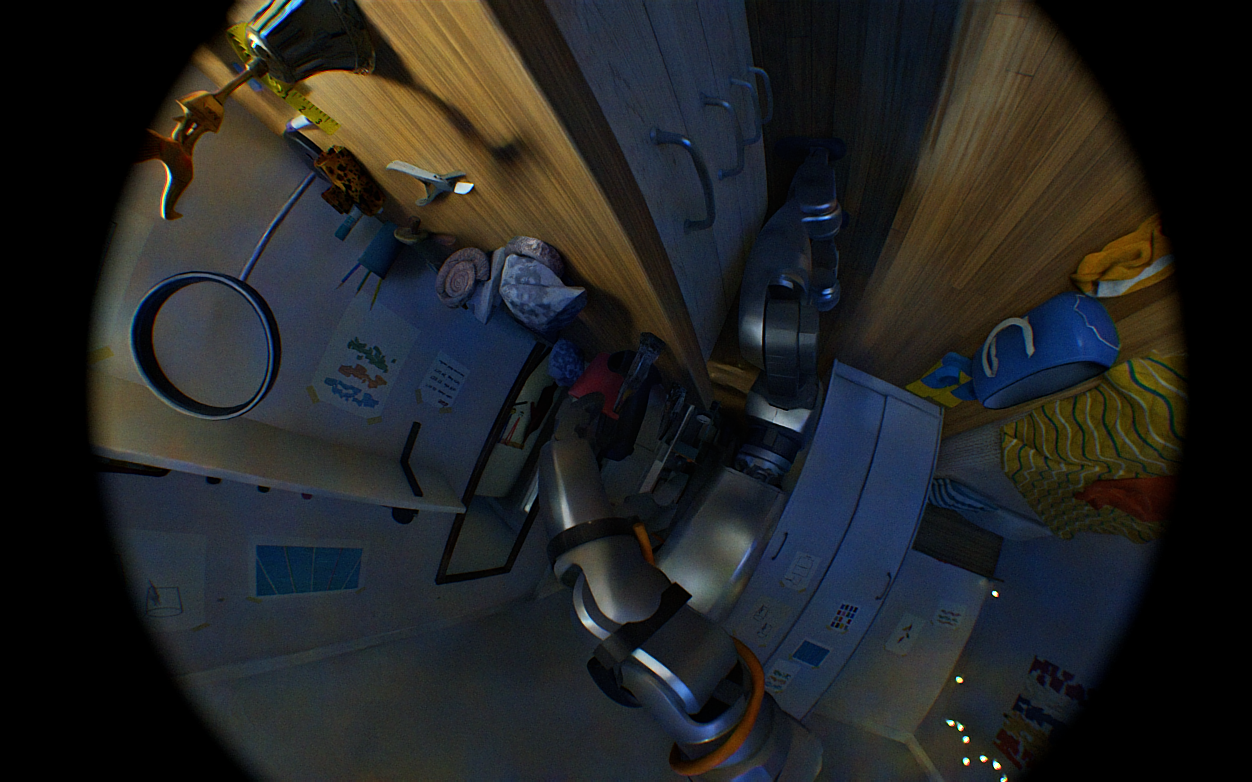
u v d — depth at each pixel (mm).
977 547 762
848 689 801
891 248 543
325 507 364
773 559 1055
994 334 394
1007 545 618
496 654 822
